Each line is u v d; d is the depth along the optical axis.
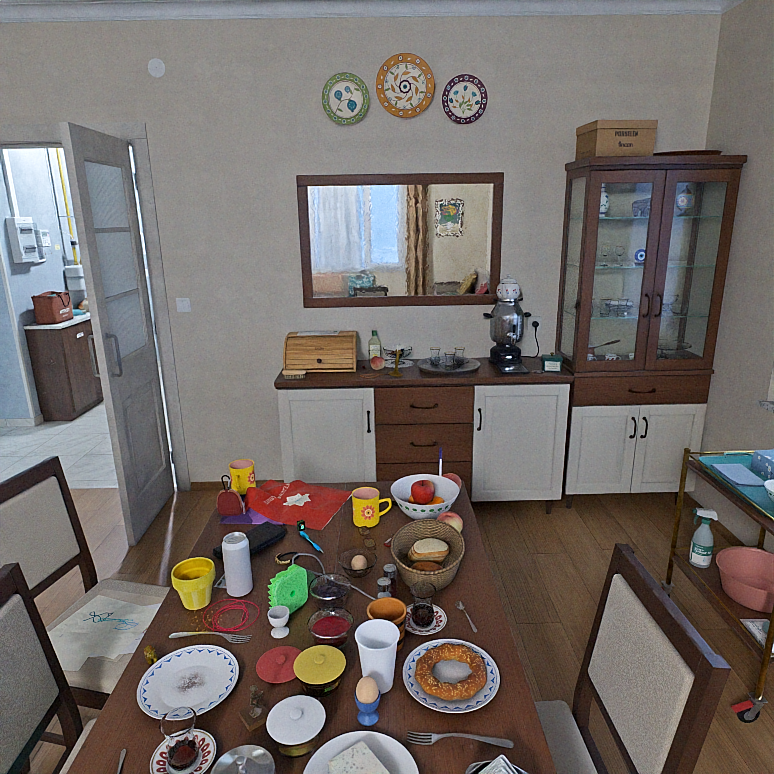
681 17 3.013
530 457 3.204
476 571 1.557
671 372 3.132
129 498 3.030
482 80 3.082
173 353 3.469
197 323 3.427
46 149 5.202
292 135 3.142
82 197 2.606
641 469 3.302
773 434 2.685
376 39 3.017
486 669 1.200
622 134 2.849
